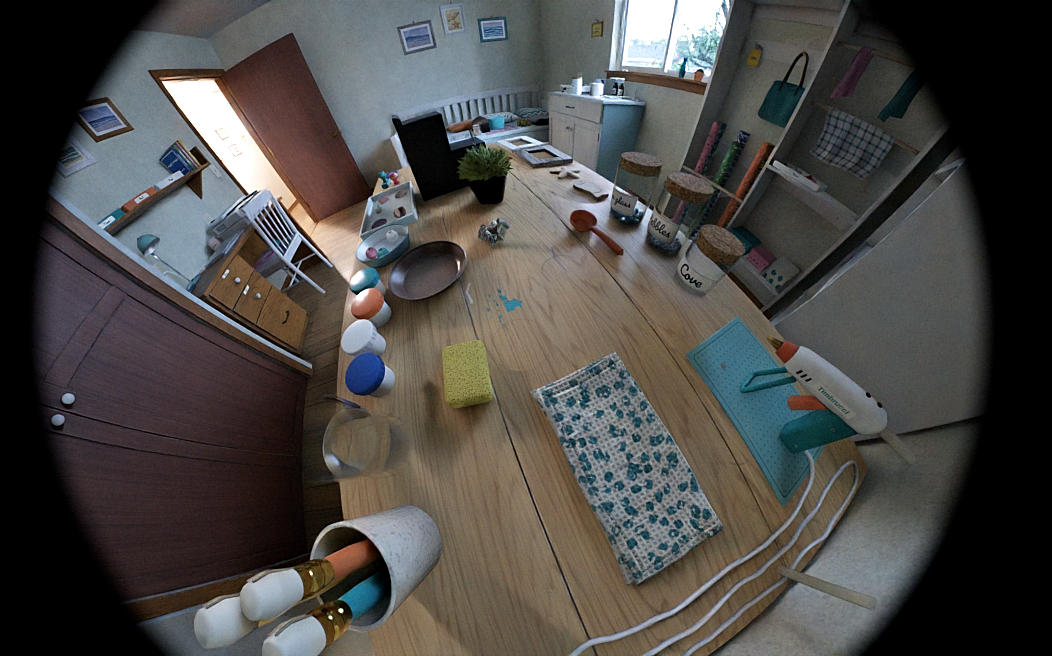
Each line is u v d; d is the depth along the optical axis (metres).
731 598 0.101
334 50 1.163
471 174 0.418
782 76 0.411
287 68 1.024
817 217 0.573
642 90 1.138
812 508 0.120
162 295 0.381
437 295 0.342
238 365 0.691
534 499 0.195
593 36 1.147
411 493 0.204
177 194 0.634
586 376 0.252
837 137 0.332
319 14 0.841
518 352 0.288
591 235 0.403
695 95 0.844
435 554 0.155
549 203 0.481
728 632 0.081
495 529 0.181
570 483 0.199
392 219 0.517
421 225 0.486
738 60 0.526
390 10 1.062
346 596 0.078
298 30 0.865
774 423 0.185
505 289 0.347
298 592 0.053
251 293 0.916
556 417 0.231
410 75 1.662
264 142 1.436
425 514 0.187
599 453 0.208
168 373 0.375
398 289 0.359
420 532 0.155
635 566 0.139
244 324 0.852
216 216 0.953
